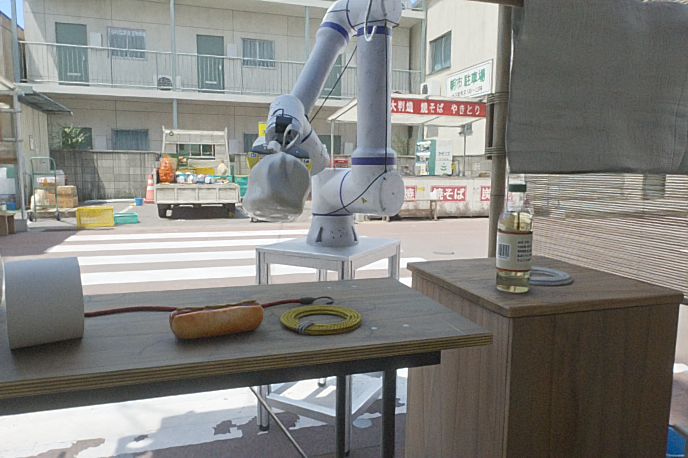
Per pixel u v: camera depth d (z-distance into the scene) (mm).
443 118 11328
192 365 687
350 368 797
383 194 1615
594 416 925
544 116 764
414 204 9448
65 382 641
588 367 907
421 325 865
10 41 13157
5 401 654
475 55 13833
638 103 798
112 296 1036
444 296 1078
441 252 5759
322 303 999
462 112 9376
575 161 772
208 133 10863
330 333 810
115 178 13567
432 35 16282
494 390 903
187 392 724
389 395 857
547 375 881
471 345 820
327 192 1747
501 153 1590
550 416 894
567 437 911
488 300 897
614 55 762
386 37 1561
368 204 1645
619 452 955
